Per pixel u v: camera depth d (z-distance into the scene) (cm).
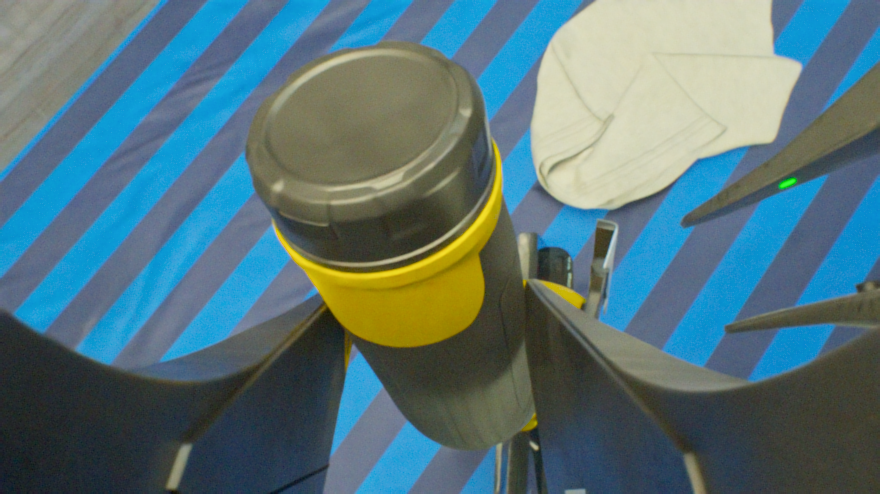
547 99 50.3
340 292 9.4
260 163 8.3
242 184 51.2
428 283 9.1
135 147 52.5
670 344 46.2
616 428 7.8
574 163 49.5
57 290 49.9
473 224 8.8
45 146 53.0
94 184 51.9
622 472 7.6
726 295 46.9
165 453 5.5
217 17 55.1
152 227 50.7
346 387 46.8
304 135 8.5
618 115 49.2
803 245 47.4
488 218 9.0
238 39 54.4
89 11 50.3
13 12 45.1
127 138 52.8
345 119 8.5
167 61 54.3
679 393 6.1
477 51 52.8
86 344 48.7
